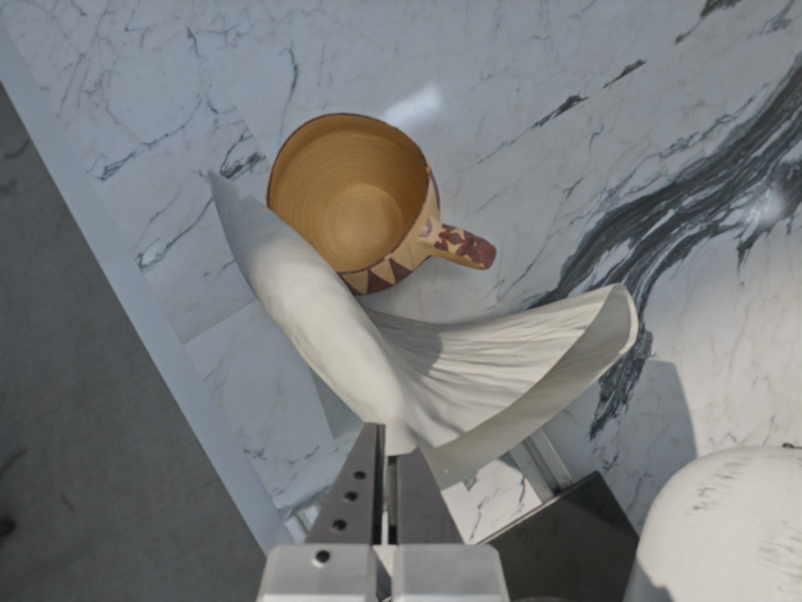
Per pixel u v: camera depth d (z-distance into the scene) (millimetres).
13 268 1179
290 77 405
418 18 404
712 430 380
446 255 321
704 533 156
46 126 414
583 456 383
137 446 1148
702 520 160
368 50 404
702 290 386
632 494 380
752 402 380
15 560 1144
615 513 345
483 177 396
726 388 381
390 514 93
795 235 385
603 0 399
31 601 1138
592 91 396
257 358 395
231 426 393
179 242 402
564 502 346
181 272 401
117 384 1156
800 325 382
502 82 399
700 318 385
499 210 394
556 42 399
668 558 163
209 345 397
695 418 381
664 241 388
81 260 1174
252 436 392
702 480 173
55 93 412
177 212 403
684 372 383
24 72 417
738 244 386
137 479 1144
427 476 100
